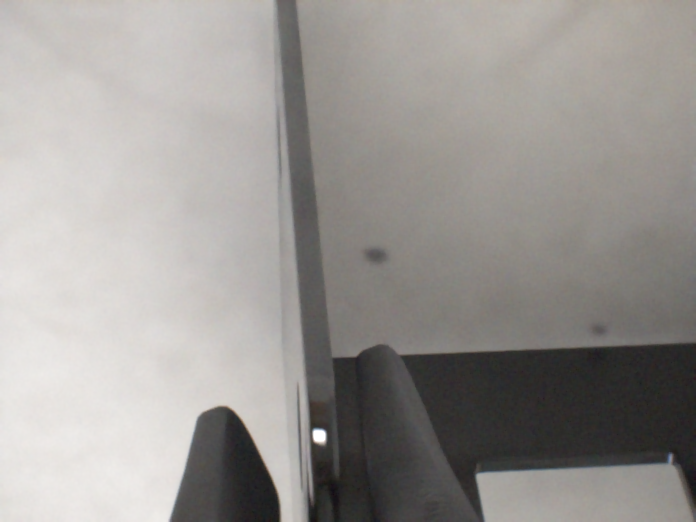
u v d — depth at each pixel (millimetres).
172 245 194
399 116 187
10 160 187
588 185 193
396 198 192
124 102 184
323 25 181
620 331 203
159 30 180
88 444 207
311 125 187
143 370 202
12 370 201
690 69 186
